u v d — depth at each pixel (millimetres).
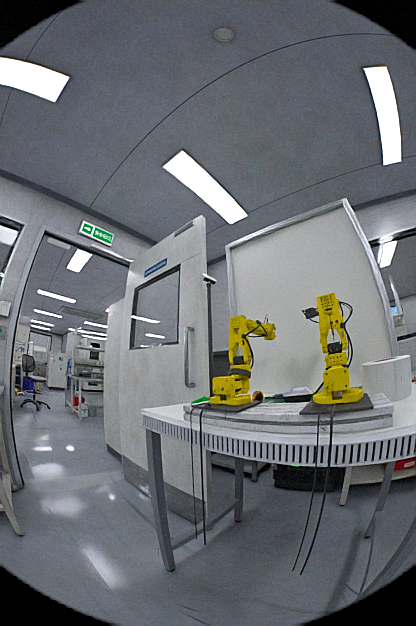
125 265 1873
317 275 898
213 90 679
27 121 521
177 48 384
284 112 781
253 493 1022
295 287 966
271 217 1801
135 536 518
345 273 801
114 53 331
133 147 1037
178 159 1173
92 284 3112
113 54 336
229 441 334
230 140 1039
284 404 418
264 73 534
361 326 706
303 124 838
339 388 292
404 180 963
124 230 1876
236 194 1538
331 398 303
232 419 395
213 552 446
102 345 7378
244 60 463
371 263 694
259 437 314
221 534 596
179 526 667
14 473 548
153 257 1552
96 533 451
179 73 555
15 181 924
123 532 529
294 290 966
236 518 715
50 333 7521
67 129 742
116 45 279
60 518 451
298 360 869
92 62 340
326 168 1154
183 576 265
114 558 303
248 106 777
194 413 465
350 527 377
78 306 4180
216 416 423
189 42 349
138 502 875
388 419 196
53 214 1260
